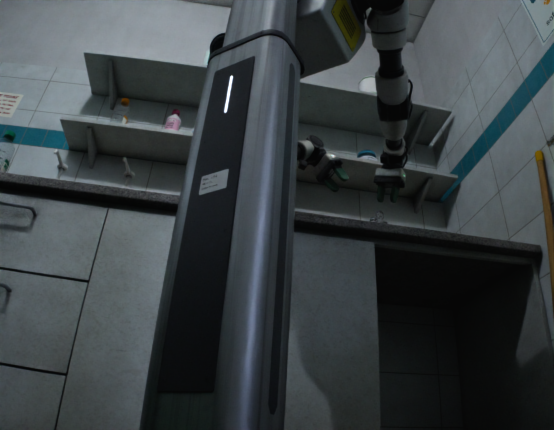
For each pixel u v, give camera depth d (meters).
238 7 0.877
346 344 1.088
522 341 1.315
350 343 1.091
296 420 0.977
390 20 1.044
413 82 2.476
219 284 0.524
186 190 0.642
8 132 1.315
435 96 2.284
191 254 0.571
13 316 0.975
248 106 0.667
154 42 2.283
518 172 1.496
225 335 0.488
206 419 0.448
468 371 1.588
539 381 1.201
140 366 0.978
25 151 1.811
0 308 0.977
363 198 1.989
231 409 0.444
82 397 0.920
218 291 0.520
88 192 1.149
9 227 1.081
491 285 1.538
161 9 2.434
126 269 1.086
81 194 1.158
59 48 2.158
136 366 0.976
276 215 0.585
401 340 1.686
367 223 1.249
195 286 0.541
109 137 1.773
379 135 2.187
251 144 0.622
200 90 1.988
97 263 1.079
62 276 1.047
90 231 1.118
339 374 1.047
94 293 1.041
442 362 1.667
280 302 0.545
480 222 1.709
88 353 0.969
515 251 1.309
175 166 1.903
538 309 1.266
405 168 1.855
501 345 1.419
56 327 0.984
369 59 2.507
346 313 1.129
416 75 2.514
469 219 1.795
